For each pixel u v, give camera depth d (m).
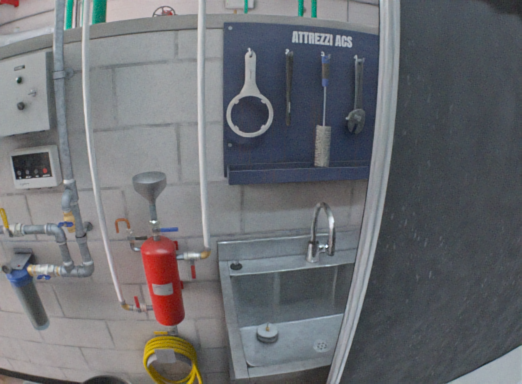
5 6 2.796
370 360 0.644
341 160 1.143
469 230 0.547
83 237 0.989
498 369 0.778
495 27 0.400
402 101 0.430
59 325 1.225
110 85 0.924
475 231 0.549
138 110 0.972
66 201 0.876
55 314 1.199
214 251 1.205
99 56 0.881
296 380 0.816
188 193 1.105
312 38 0.967
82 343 1.283
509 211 0.550
